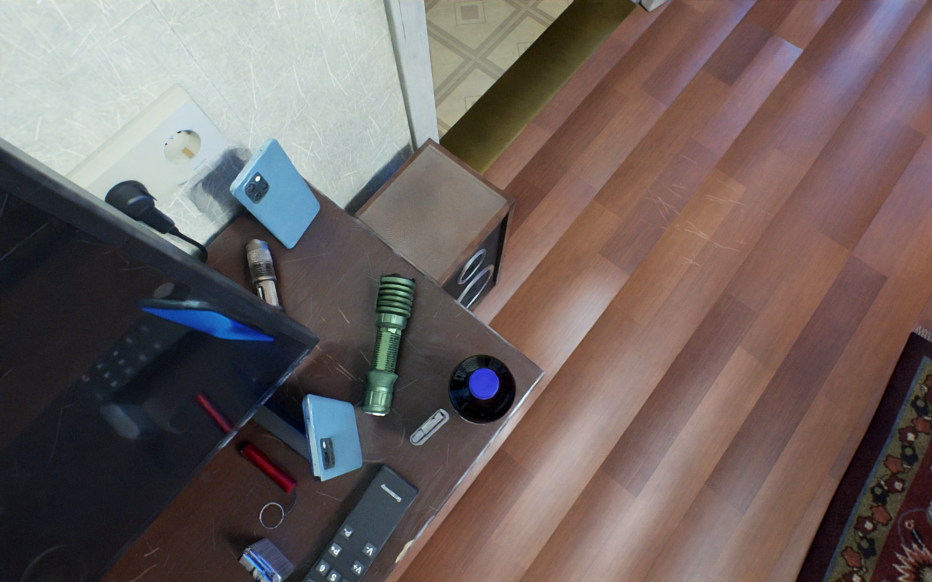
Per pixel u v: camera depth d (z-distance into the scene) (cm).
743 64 141.0
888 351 116.0
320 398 41.6
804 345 116.7
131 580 48.7
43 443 26.6
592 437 111.0
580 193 129.3
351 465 46.4
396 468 51.5
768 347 116.6
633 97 138.1
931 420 110.5
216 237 62.7
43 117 37.7
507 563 103.7
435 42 144.6
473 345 55.3
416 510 50.3
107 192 43.8
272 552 48.1
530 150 133.4
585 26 145.1
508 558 104.0
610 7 147.1
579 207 128.1
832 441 110.2
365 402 50.8
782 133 134.0
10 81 34.5
